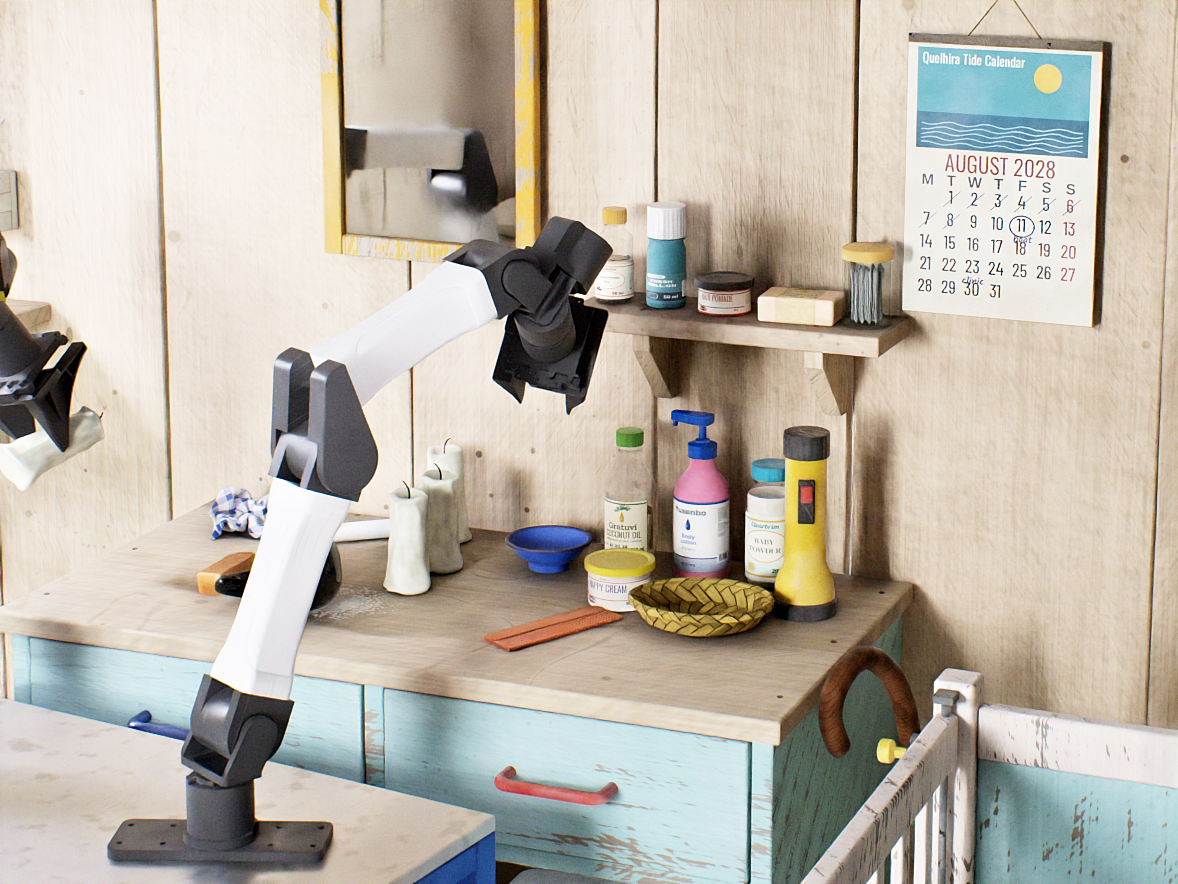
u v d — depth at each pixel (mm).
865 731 2965
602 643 2849
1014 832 2592
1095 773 2547
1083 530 2987
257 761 2447
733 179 3056
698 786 2687
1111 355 2939
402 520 2984
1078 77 2872
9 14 3351
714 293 2987
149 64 3295
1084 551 2992
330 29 3160
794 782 2731
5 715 2799
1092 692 3019
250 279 3303
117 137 3330
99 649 2911
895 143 2980
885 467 3056
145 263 3350
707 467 3038
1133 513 2964
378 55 3154
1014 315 2946
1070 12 2884
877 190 2997
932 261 2967
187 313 3344
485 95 3115
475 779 2776
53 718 2791
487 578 3059
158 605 2957
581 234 2644
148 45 3290
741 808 2675
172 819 2516
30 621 2922
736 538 3138
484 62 3108
